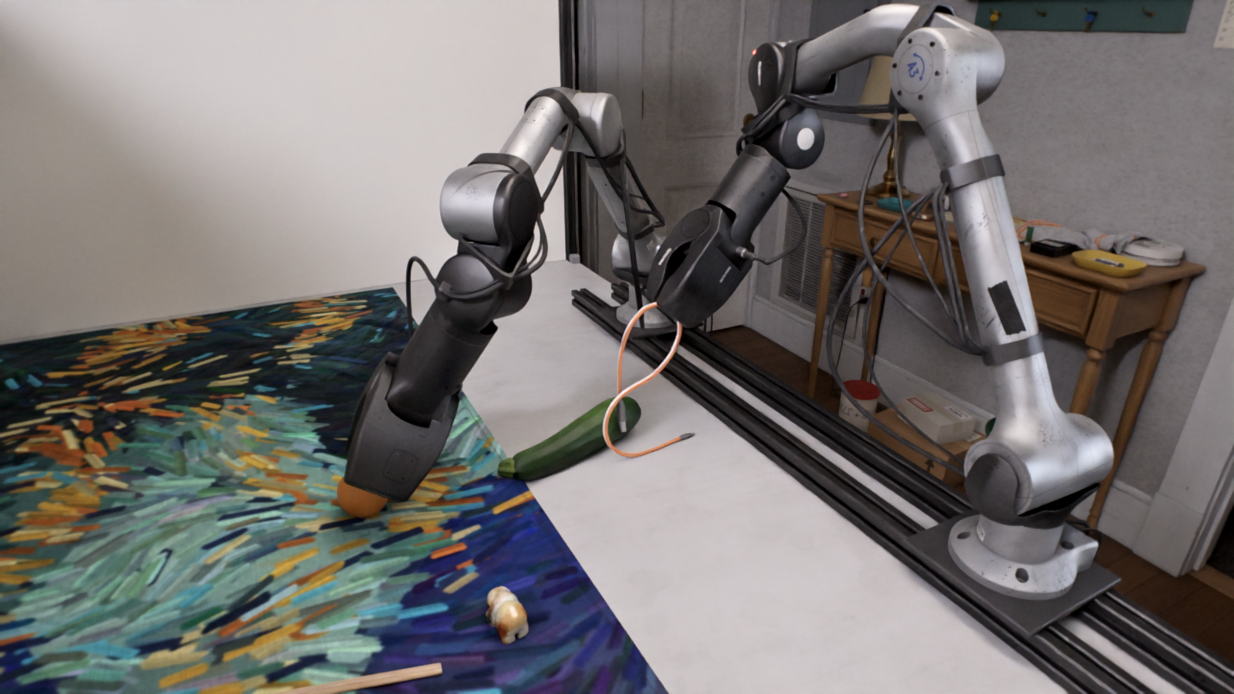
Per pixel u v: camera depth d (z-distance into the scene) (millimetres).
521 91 1394
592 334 1194
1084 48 1796
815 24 2615
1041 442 563
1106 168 1805
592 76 2550
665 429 911
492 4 1307
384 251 1384
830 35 704
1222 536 1965
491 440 878
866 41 663
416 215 1387
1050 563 601
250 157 1212
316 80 1217
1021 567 598
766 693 546
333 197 1302
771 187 797
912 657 579
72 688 534
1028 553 595
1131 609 590
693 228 792
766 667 569
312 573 657
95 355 1087
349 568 665
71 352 1096
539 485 795
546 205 1511
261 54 1163
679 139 2814
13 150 1054
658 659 575
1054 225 1851
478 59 1332
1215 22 1536
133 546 686
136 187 1149
